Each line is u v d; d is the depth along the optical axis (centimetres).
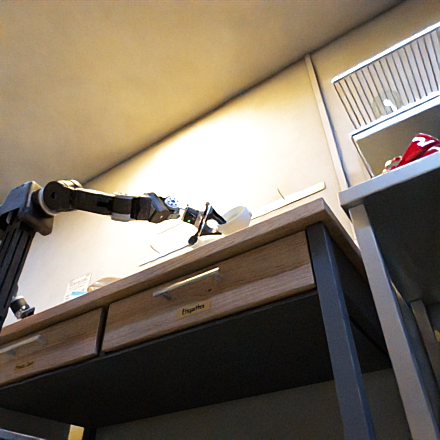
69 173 314.2
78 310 122.5
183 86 257.2
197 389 132.4
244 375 122.6
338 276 84.4
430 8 203.4
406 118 122.2
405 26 206.7
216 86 257.6
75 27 227.2
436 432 60.8
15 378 125.3
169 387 130.3
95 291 119.8
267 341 102.9
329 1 218.8
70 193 125.2
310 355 110.8
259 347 105.8
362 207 89.1
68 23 225.4
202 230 142.4
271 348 106.5
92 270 249.4
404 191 86.9
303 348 106.9
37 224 128.5
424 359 121.7
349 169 177.3
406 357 68.2
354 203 89.7
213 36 232.5
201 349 106.2
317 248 87.3
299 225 92.2
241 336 100.2
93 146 293.8
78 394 134.4
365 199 88.7
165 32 230.3
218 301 95.3
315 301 86.7
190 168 248.5
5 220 134.5
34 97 261.5
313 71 228.1
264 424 138.4
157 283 111.0
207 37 232.9
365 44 217.1
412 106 123.8
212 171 233.9
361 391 68.3
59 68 246.2
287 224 91.9
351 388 68.4
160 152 280.3
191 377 123.1
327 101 209.8
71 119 275.2
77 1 216.5
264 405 142.0
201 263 103.6
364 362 115.7
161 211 131.2
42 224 129.8
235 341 102.5
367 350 108.7
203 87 258.0
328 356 111.6
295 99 226.0
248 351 107.8
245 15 223.7
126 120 276.6
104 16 222.8
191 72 249.8
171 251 215.3
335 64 222.5
